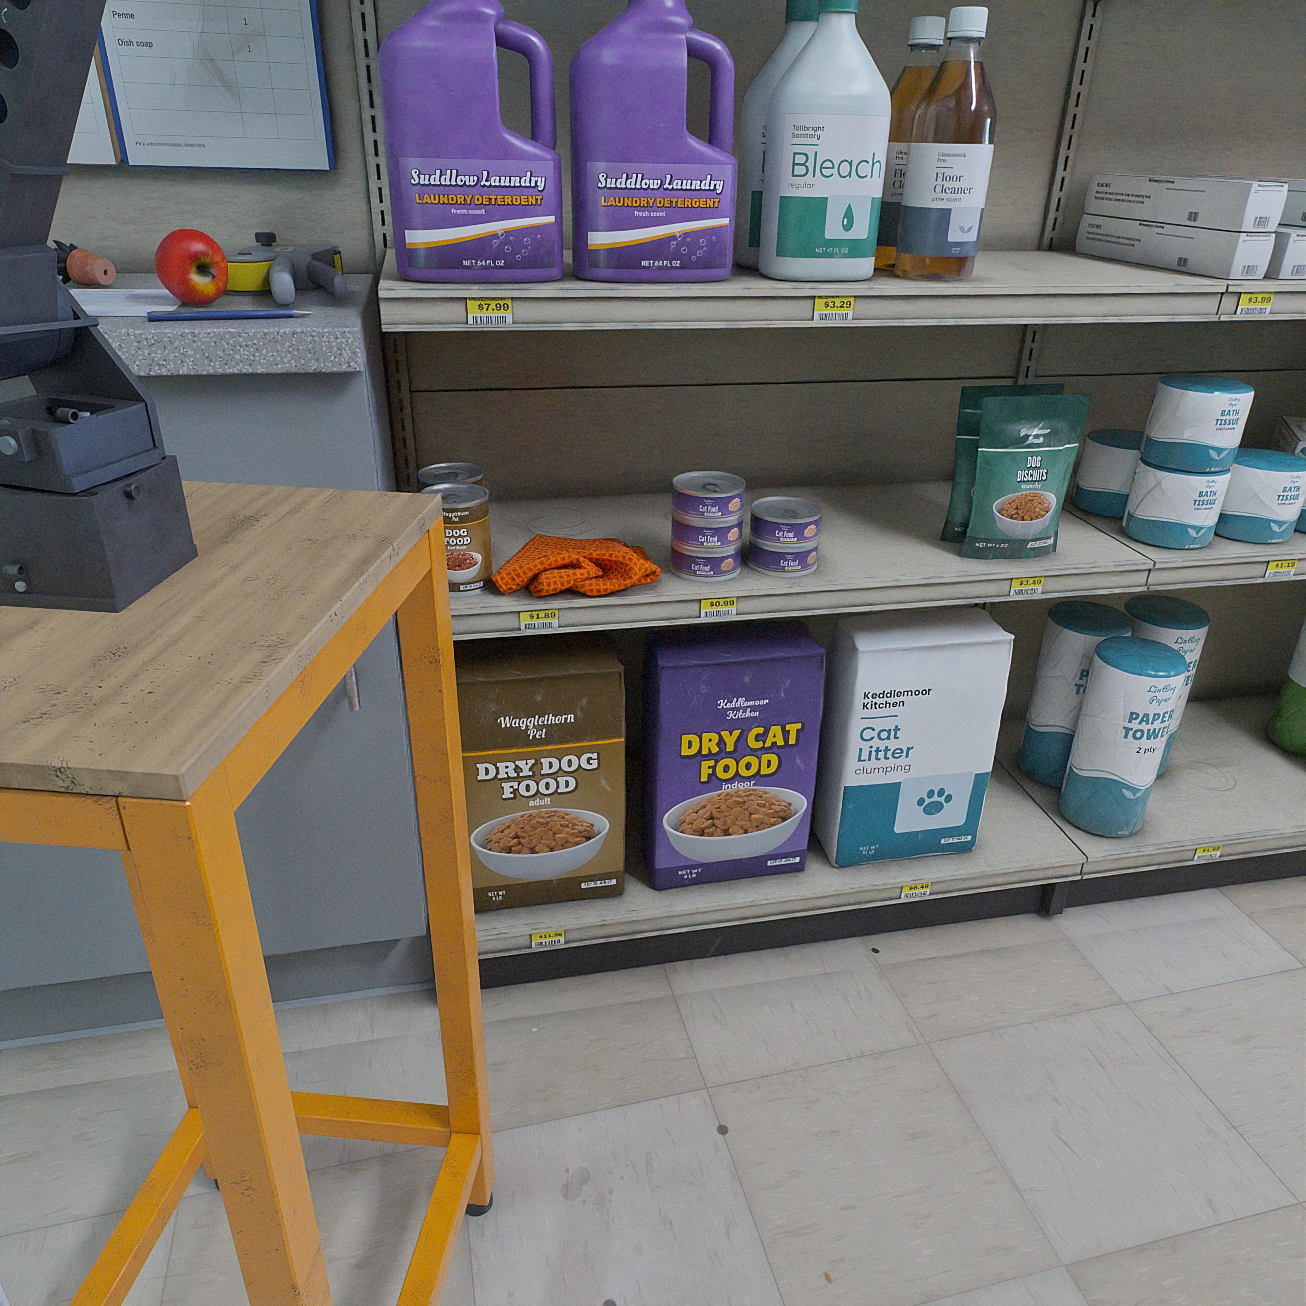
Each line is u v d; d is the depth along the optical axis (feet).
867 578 3.978
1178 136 4.674
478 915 4.367
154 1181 3.293
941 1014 4.582
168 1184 3.285
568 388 4.598
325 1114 3.527
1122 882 5.229
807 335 4.718
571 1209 3.712
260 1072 1.744
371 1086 4.166
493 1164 3.689
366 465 3.327
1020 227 4.705
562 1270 3.514
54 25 1.521
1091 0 4.310
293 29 3.731
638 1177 3.831
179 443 3.175
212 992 1.624
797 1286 3.485
